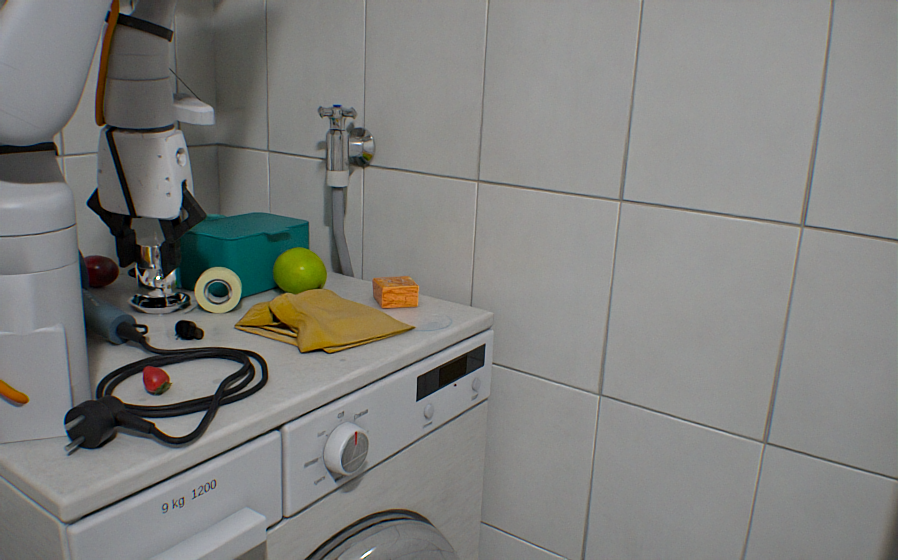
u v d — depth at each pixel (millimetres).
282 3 1182
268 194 1284
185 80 1255
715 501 933
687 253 894
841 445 834
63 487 566
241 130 1290
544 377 1040
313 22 1153
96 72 1127
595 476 1024
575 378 1012
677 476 956
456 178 1061
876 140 758
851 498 837
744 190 844
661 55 867
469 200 1055
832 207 795
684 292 905
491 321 1018
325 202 1212
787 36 788
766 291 851
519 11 957
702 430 925
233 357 817
